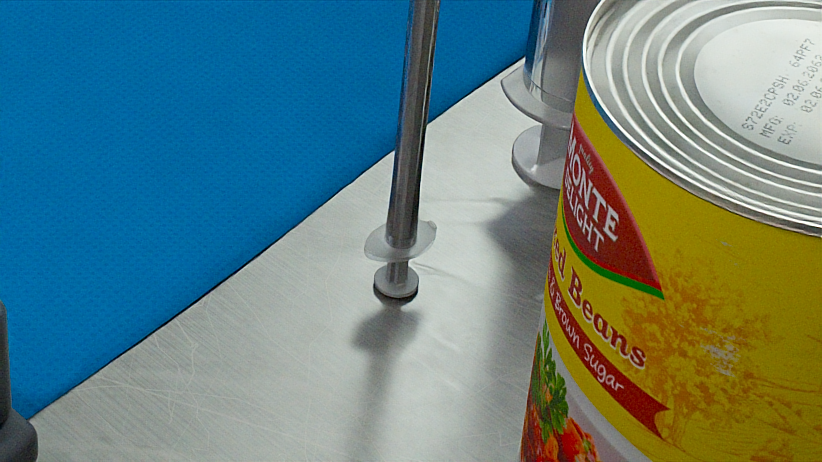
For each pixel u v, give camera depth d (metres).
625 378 0.304
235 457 0.360
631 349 0.300
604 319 0.303
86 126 0.438
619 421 0.309
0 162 0.426
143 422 0.366
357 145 0.437
